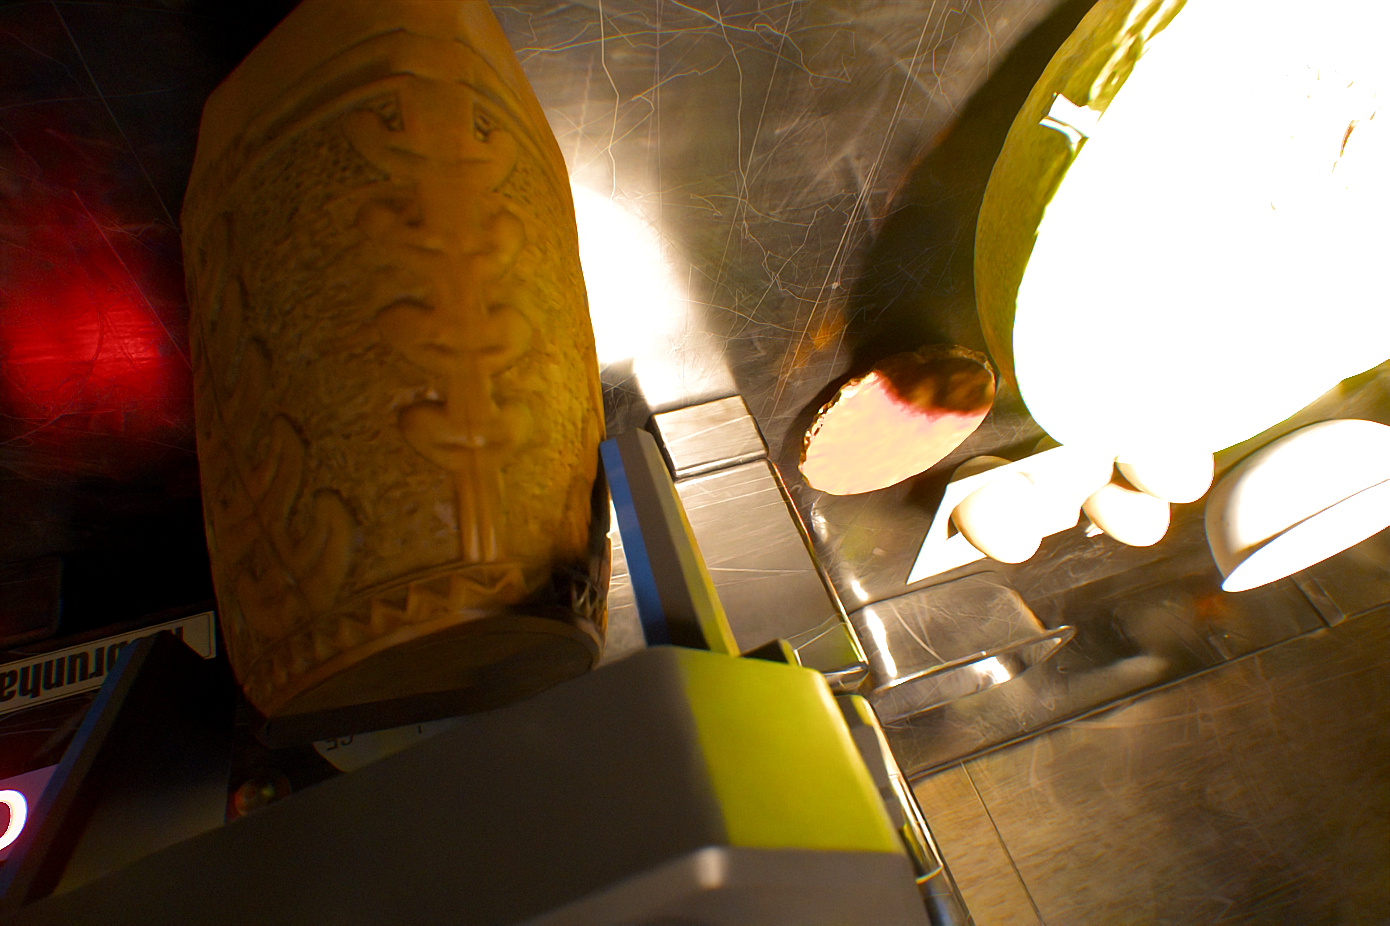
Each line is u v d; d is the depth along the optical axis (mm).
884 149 243
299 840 79
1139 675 708
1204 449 263
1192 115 188
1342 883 648
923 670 531
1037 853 645
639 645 260
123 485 252
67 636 250
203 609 257
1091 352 225
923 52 219
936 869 233
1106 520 475
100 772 117
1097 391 235
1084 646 720
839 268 279
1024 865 640
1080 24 206
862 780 80
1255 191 205
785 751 78
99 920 80
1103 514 475
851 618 578
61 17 151
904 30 212
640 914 66
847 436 339
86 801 113
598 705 79
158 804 123
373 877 73
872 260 282
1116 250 206
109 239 188
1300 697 731
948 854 641
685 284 261
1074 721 705
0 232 179
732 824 68
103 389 221
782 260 267
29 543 259
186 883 79
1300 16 179
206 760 137
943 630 566
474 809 75
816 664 260
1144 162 192
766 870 68
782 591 273
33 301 194
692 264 255
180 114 171
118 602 293
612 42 189
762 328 292
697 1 188
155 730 129
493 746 79
